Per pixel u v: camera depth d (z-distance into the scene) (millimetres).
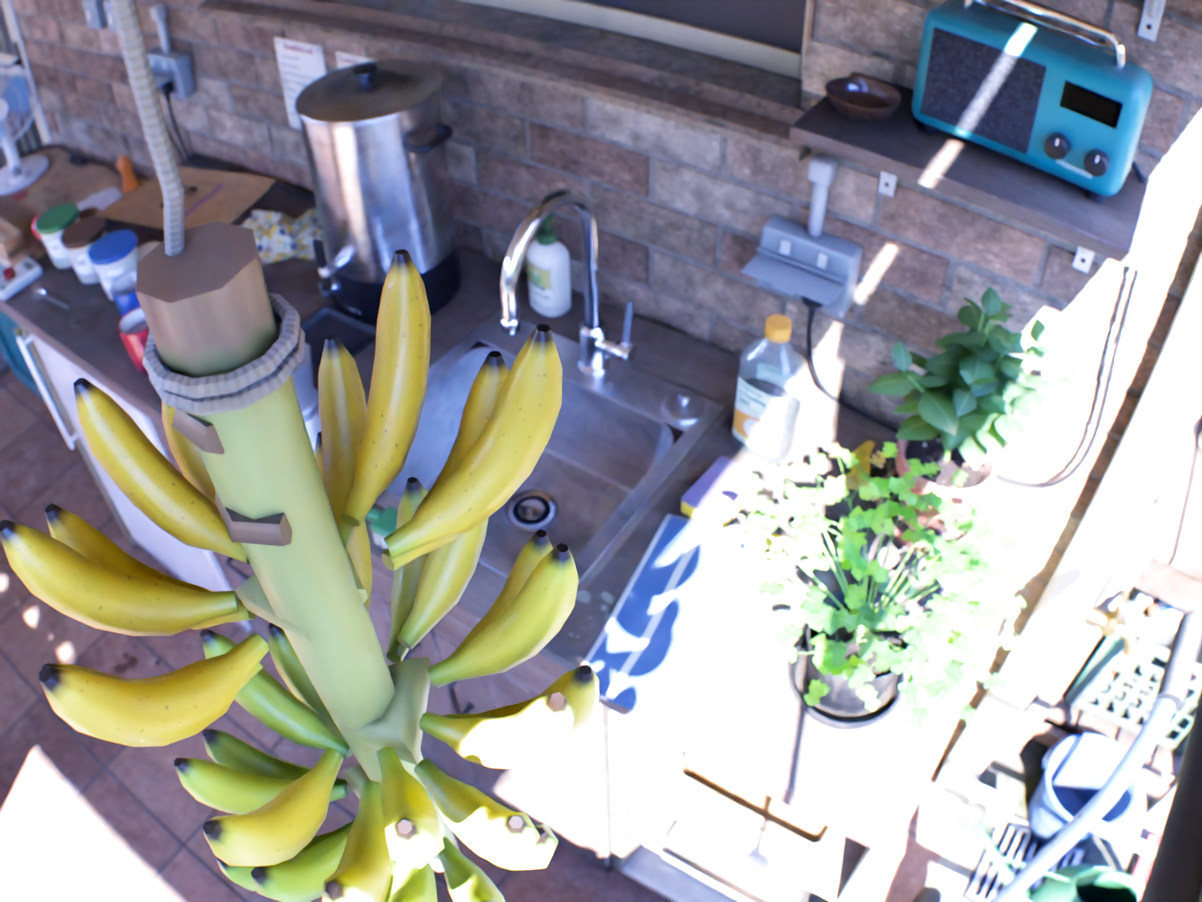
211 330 332
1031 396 1041
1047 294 1186
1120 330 1112
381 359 521
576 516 1554
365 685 524
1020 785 1947
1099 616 1536
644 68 1322
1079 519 1378
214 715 419
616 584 1257
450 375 1556
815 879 1369
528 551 595
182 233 331
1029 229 1144
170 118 2123
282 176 2005
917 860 1845
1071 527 1393
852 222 1302
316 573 446
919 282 1295
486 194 1682
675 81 1308
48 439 2719
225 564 1909
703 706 1132
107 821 1877
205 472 534
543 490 1590
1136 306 1109
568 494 1586
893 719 1111
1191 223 992
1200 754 233
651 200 1486
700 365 1547
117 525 2481
